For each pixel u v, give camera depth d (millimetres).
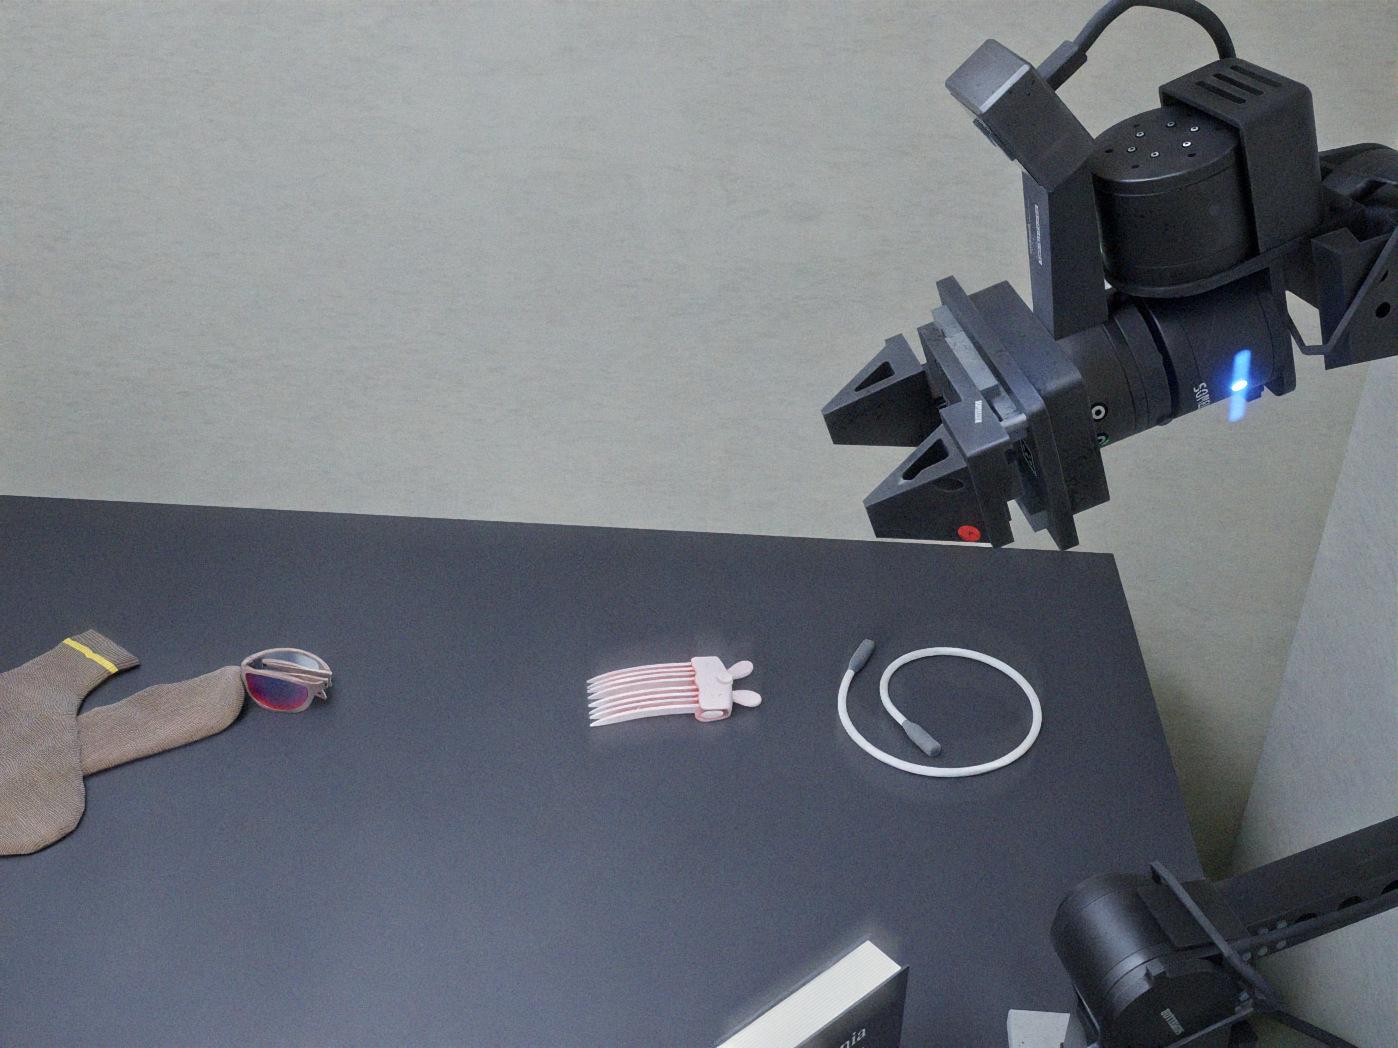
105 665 1198
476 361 1496
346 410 1544
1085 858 1017
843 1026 693
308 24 1320
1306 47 1248
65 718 1132
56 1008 900
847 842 1033
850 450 1512
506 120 1353
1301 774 1543
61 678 1191
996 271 1389
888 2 1262
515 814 1059
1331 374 1414
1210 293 501
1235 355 502
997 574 1345
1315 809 1495
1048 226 483
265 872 1006
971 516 489
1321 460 1466
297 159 1393
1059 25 1259
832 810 1063
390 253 1439
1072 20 1255
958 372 502
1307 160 467
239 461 1593
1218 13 1240
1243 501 1501
